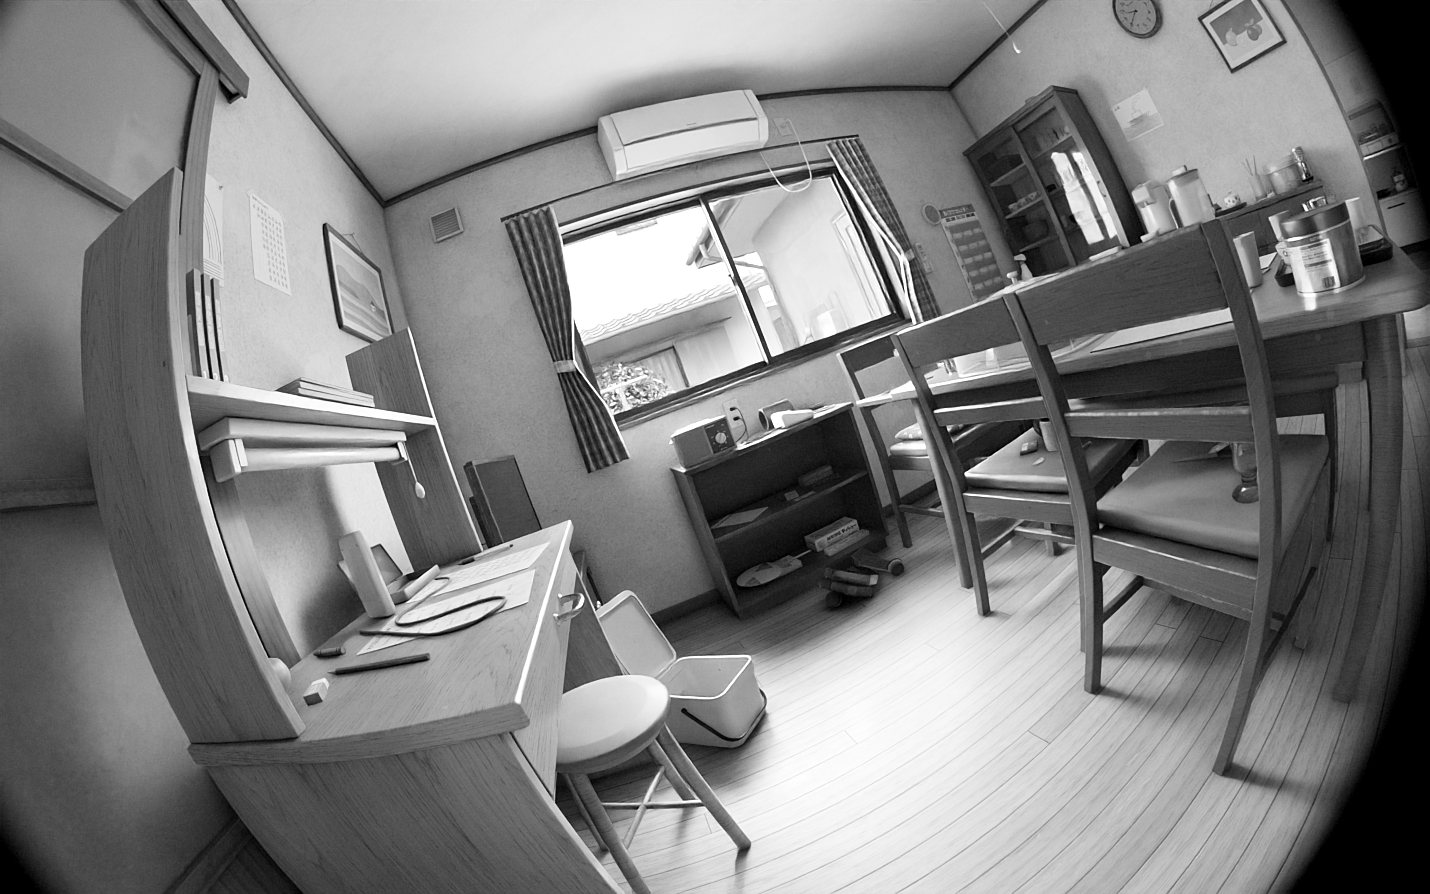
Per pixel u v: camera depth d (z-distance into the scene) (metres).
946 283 2.491
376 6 0.979
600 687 0.871
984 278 2.536
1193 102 0.979
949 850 0.499
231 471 0.406
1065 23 1.469
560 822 0.309
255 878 0.226
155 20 0.320
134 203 0.275
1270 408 0.224
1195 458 0.524
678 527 2.206
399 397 1.125
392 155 1.785
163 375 0.281
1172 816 0.241
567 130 2.205
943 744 0.782
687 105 2.110
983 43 2.050
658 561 2.185
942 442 1.174
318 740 0.276
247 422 0.447
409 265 2.113
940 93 2.633
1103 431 0.551
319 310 1.186
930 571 1.602
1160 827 0.243
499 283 2.168
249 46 0.775
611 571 2.155
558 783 1.104
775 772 0.942
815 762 0.924
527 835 0.301
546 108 1.958
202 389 0.327
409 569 1.269
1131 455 0.842
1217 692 0.360
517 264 2.184
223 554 0.296
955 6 1.673
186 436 0.289
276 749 0.265
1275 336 0.269
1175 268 0.318
